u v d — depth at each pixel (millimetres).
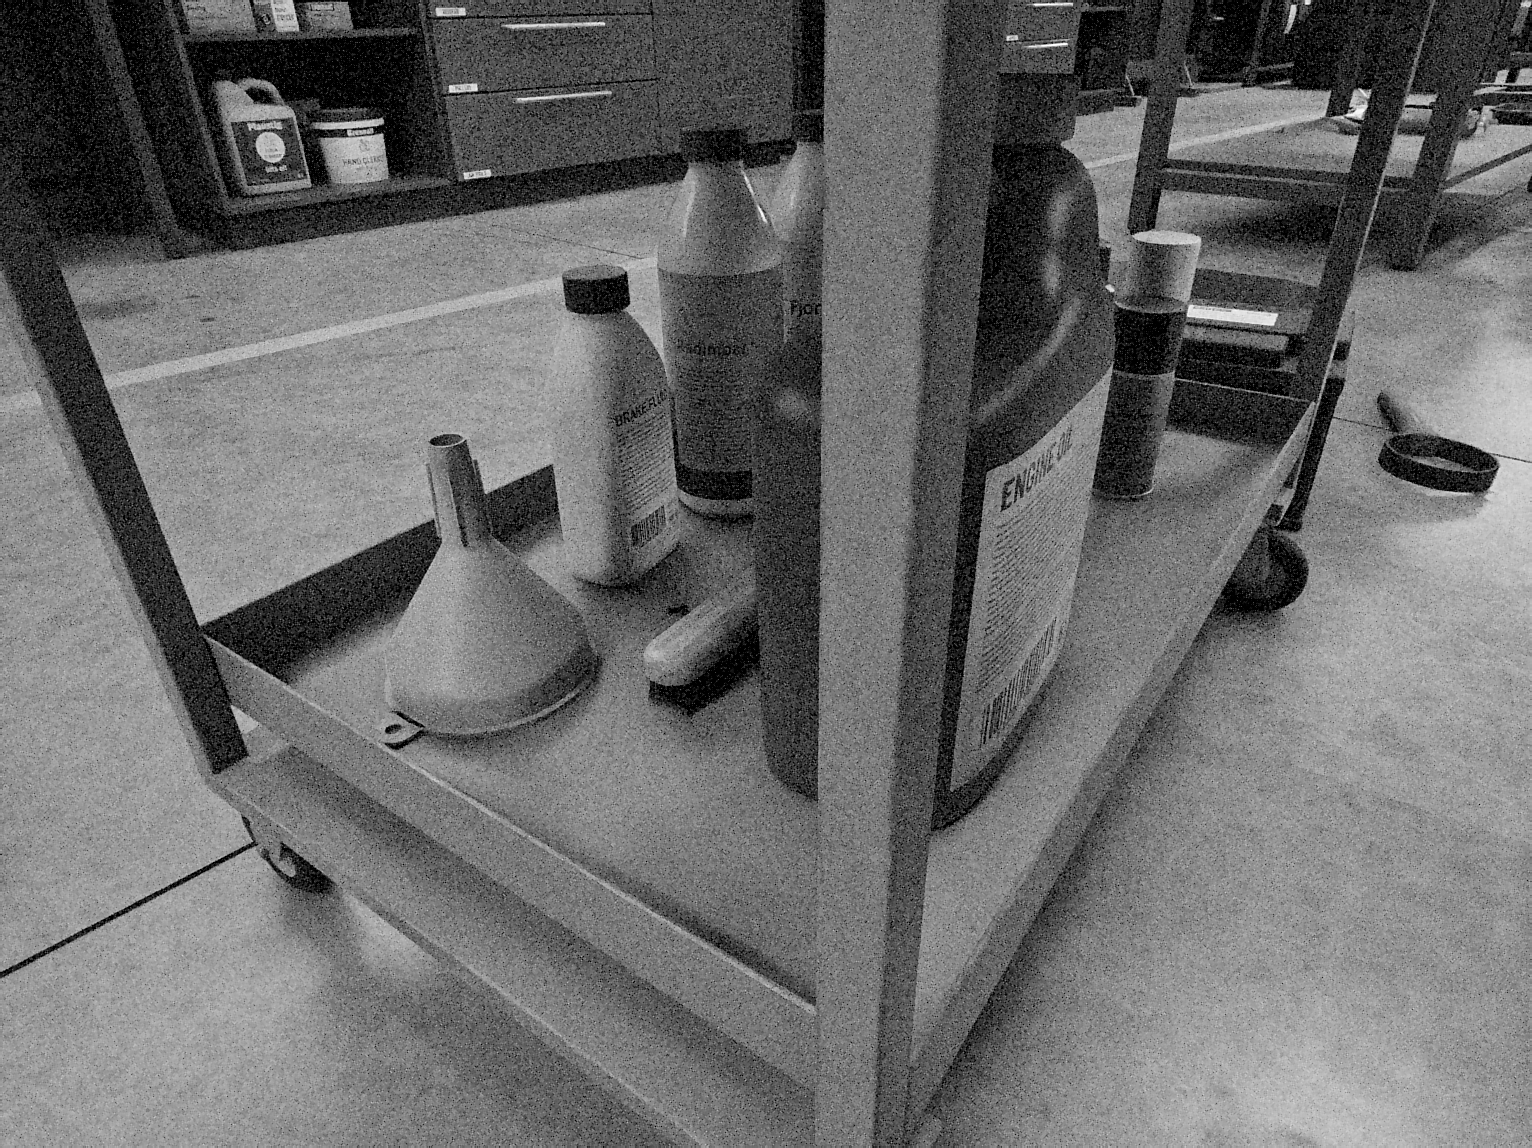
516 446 1261
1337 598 895
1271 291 1462
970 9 141
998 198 389
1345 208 719
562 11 2726
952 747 409
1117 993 543
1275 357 942
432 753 493
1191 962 559
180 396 1465
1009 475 353
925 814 234
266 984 561
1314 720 744
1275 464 680
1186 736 731
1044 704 516
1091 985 548
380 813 512
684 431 686
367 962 572
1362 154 699
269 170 2487
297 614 576
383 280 2097
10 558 1024
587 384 561
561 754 490
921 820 232
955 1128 479
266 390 1479
